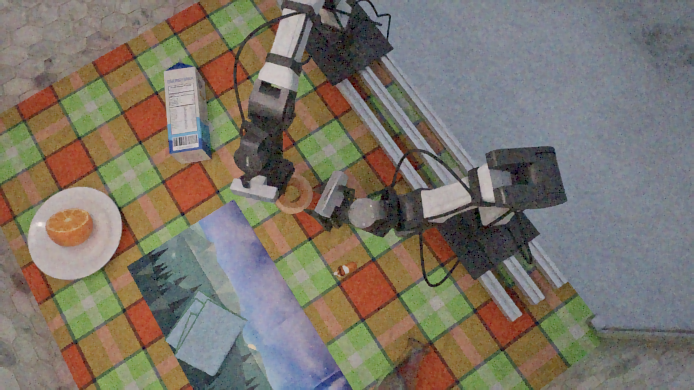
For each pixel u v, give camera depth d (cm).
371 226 88.5
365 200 89.0
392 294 115.4
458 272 116.4
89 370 112.6
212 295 116.3
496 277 115.9
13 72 121.6
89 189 120.0
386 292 115.6
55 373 107.3
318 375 111.1
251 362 112.2
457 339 112.4
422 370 110.9
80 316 115.9
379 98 125.6
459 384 109.9
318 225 120.2
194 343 112.8
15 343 101.0
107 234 119.6
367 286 116.0
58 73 130.3
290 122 89.5
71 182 124.7
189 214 121.7
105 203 119.7
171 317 115.2
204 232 120.4
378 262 117.5
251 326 114.3
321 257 118.1
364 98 128.8
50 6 112.2
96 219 121.2
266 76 86.5
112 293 117.1
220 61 132.7
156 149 126.5
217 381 111.3
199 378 111.5
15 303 109.0
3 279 110.2
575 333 112.1
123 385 111.6
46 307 116.6
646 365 87.4
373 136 125.2
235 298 116.0
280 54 85.6
